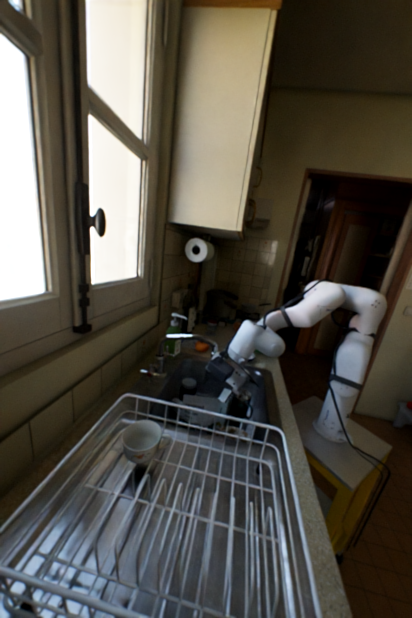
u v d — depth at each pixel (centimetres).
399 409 213.6
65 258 48.2
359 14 109.3
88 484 41.1
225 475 48.8
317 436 86.6
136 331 83.7
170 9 71.3
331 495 137.8
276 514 40.4
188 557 33.1
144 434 50.4
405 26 111.5
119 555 34.0
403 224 185.4
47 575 31.1
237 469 50.3
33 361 45.6
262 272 199.1
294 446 58.8
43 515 37.0
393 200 276.4
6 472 39.3
